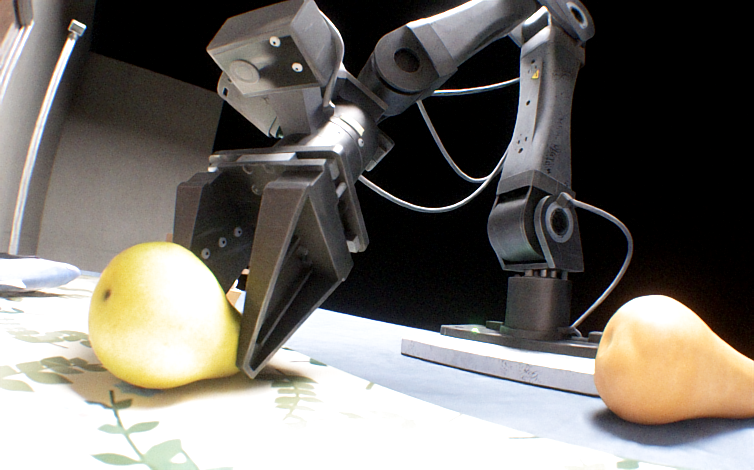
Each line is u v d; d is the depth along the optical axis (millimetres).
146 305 123
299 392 182
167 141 2839
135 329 120
